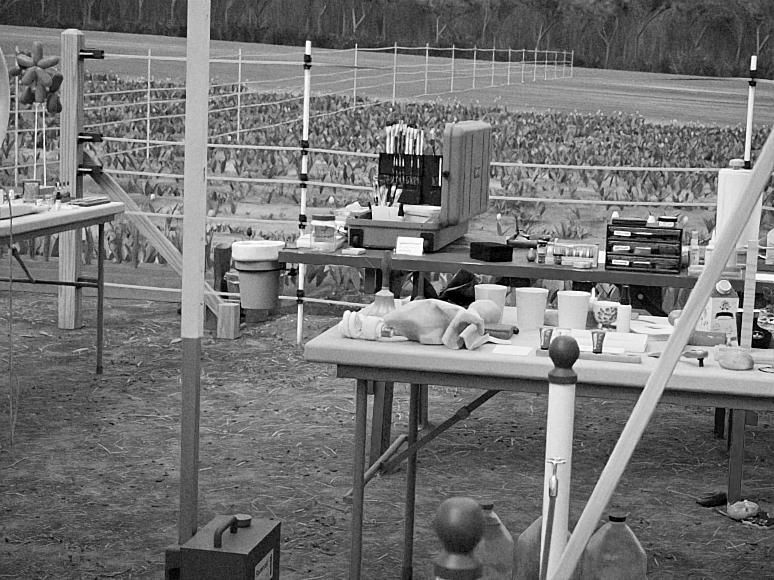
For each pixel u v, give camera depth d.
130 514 4.603
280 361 7.150
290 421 5.920
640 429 1.811
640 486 5.151
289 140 22.454
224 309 7.680
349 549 4.343
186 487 3.646
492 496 4.956
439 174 5.861
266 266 5.125
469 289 3.741
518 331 3.572
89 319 8.136
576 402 6.478
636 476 5.282
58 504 4.679
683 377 3.195
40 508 4.630
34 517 4.535
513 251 5.338
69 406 6.035
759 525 4.703
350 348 3.340
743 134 30.673
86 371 6.742
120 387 6.431
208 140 22.449
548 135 26.777
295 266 9.461
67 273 7.766
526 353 3.313
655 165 22.168
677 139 28.258
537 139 26.196
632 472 5.334
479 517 1.355
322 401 6.306
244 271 5.134
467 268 4.954
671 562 4.336
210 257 9.157
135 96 31.313
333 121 27.299
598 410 6.335
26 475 4.996
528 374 3.263
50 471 5.057
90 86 33.504
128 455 5.305
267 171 17.997
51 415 5.867
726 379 3.177
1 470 5.046
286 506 4.752
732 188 5.491
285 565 4.180
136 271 9.024
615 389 3.251
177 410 6.036
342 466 5.266
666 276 4.824
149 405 6.107
